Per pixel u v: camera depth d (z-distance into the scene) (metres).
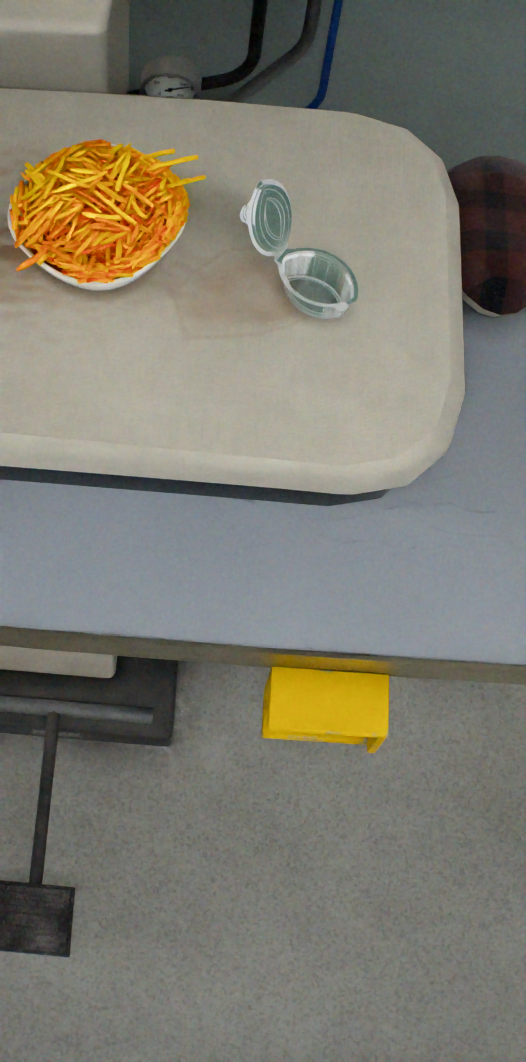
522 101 1.758
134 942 1.717
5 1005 1.664
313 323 1.022
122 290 1.019
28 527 1.129
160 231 0.962
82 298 1.013
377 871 1.787
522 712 1.901
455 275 1.059
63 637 1.089
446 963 1.741
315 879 1.775
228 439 0.974
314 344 1.014
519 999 1.728
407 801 1.832
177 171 1.073
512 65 1.689
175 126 1.093
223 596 1.120
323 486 0.998
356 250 1.055
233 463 0.972
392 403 0.999
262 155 1.088
